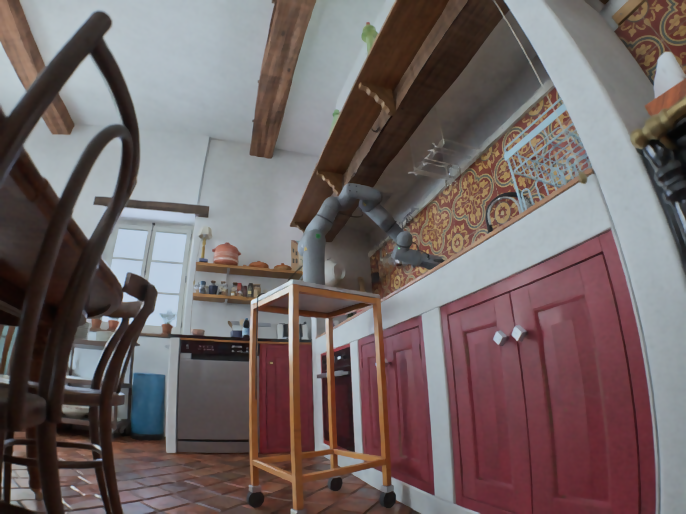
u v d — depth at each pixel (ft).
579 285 2.074
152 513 3.192
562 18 2.230
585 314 2.027
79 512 2.704
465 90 5.529
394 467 4.184
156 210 11.352
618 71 2.295
